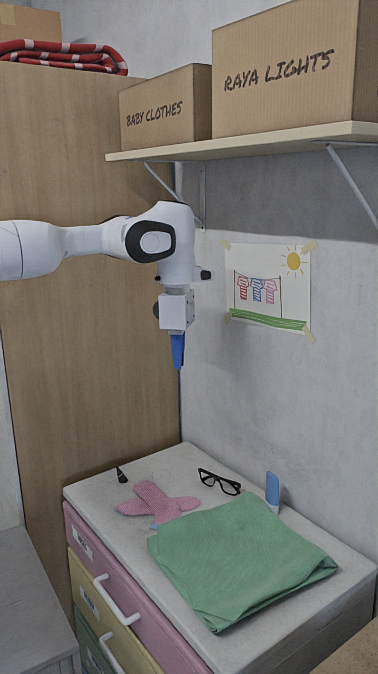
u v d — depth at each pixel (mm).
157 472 1494
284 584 1015
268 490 1287
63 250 1020
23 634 988
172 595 1043
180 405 1702
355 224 1024
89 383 1465
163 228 1035
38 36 1619
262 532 1185
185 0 1315
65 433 1454
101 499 1370
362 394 1086
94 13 1692
